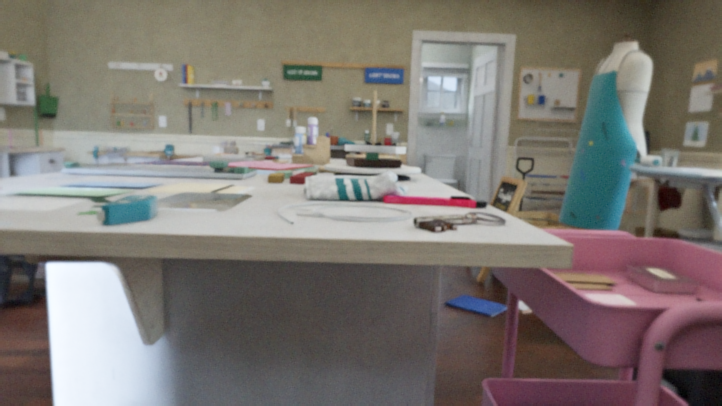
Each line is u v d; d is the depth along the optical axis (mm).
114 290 1030
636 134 2507
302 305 1045
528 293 723
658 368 510
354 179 800
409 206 736
